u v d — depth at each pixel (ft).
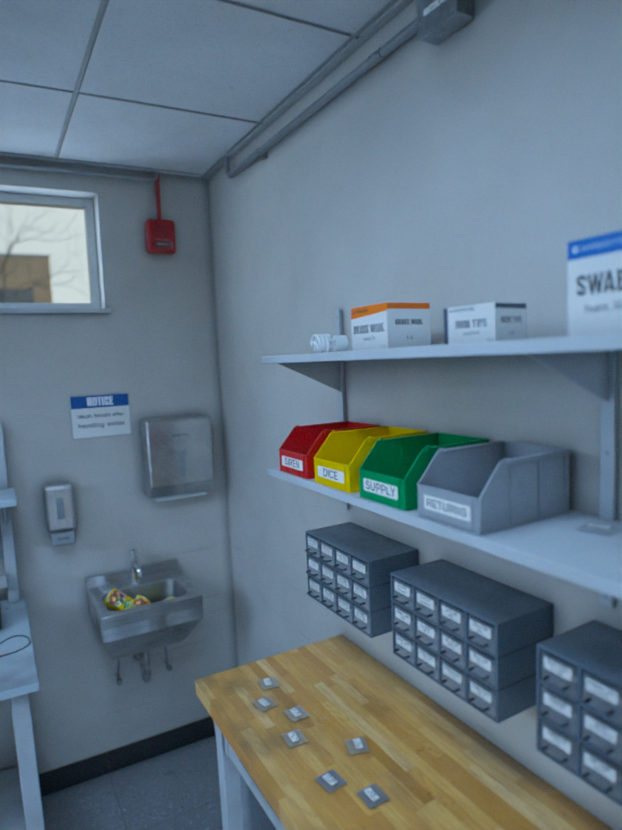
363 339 4.310
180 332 8.545
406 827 3.596
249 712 4.894
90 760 8.253
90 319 7.914
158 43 4.865
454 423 4.444
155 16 4.477
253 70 5.412
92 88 5.594
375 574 4.742
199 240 8.599
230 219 7.965
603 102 3.166
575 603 3.618
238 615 9.064
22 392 7.552
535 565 2.794
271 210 6.848
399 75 4.638
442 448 3.662
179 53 5.044
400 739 4.454
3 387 7.438
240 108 6.223
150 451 8.004
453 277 4.316
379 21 4.677
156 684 8.688
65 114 6.136
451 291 4.348
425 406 4.725
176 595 8.291
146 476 8.181
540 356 2.957
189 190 8.476
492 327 3.290
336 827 3.622
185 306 8.558
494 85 3.815
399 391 5.008
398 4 4.456
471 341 3.424
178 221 8.426
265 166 6.888
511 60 3.676
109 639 7.147
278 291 6.869
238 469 8.507
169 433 8.121
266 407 7.453
